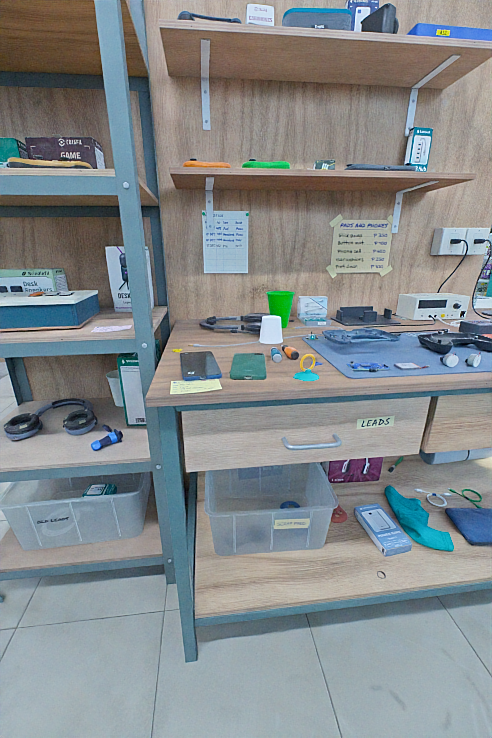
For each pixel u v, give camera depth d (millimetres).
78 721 684
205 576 819
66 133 885
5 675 760
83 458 810
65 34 686
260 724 678
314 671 764
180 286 1060
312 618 876
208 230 1006
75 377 1127
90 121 882
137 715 693
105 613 893
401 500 1043
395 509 1007
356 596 774
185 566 670
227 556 873
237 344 782
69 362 1106
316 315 1068
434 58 796
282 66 827
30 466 783
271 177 823
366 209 1042
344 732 665
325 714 691
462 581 801
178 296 1071
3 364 2953
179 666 776
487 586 815
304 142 957
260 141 944
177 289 1063
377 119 957
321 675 756
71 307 721
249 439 586
